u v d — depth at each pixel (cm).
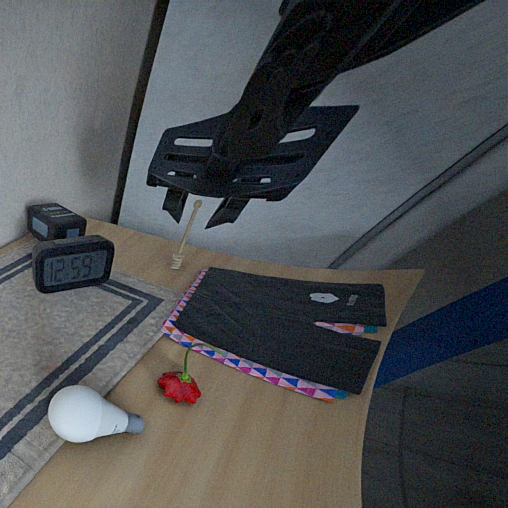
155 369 40.7
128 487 29.9
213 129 36.6
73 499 29.0
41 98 59.5
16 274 55.9
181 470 31.2
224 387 38.7
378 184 68.6
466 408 133.4
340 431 34.8
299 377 39.2
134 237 67.4
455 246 118.5
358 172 68.6
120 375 39.3
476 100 64.2
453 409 132.9
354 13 25.8
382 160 67.5
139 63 80.2
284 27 25.8
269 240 77.4
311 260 76.1
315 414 36.2
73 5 59.9
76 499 29.0
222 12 68.8
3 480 29.7
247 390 38.4
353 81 65.6
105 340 43.9
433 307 126.4
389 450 120.4
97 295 51.6
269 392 38.3
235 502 29.2
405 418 129.5
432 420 129.5
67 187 76.3
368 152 67.5
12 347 42.7
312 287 52.2
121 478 30.5
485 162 66.1
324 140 34.6
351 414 36.4
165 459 32.0
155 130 78.2
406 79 64.6
